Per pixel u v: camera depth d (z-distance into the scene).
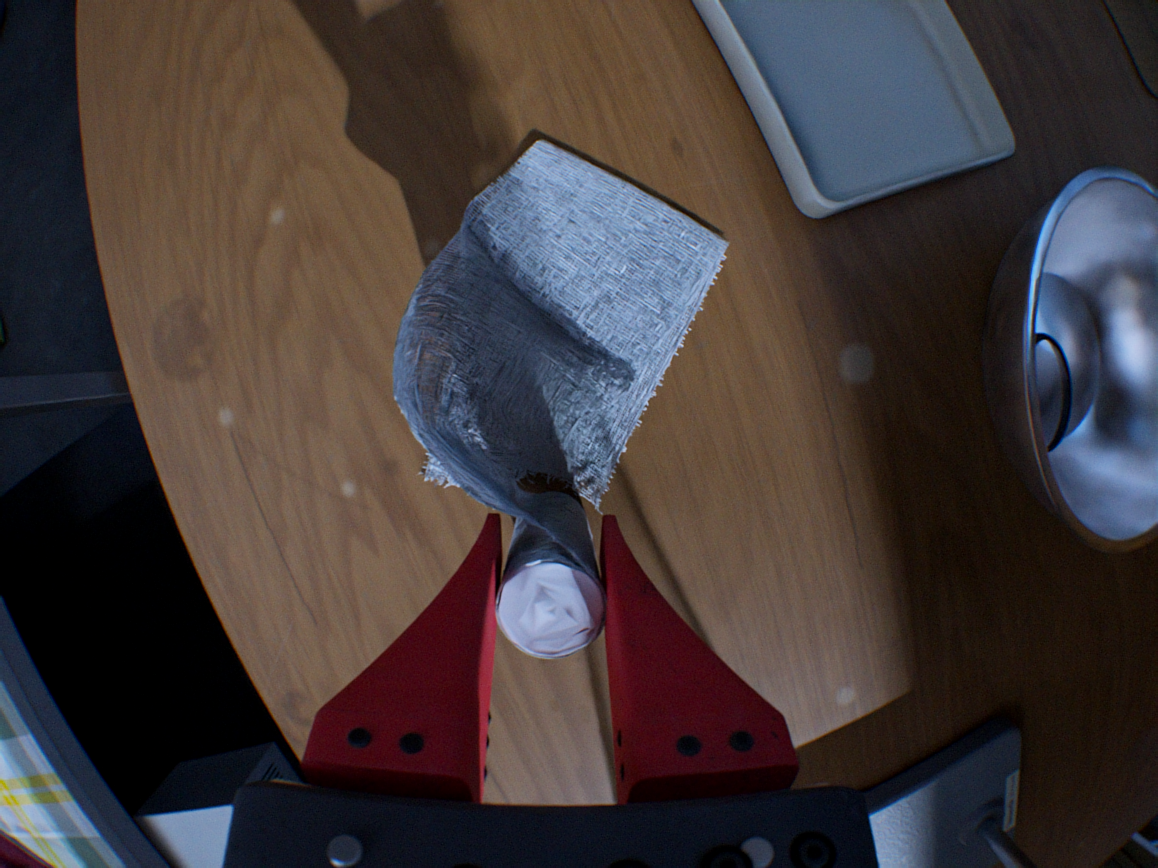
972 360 0.233
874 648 0.246
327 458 0.226
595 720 0.243
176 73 0.203
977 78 0.202
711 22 0.203
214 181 0.211
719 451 0.232
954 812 0.240
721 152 0.220
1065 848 0.281
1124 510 0.199
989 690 0.254
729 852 0.076
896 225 0.226
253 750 0.904
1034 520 0.244
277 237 0.216
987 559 0.244
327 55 0.208
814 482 0.236
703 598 0.239
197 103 0.206
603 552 0.163
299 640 0.234
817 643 0.244
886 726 0.252
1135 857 1.208
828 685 0.247
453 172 0.216
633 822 0.082
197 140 0.208
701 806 0.085
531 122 0.216
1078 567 0.249
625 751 0.104
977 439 0.237
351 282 0.219
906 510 0.239
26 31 0.921
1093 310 0.229
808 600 0.241
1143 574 0.254
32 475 0.847
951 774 0.236
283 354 0.221
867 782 0.255
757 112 0.210
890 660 0.247
